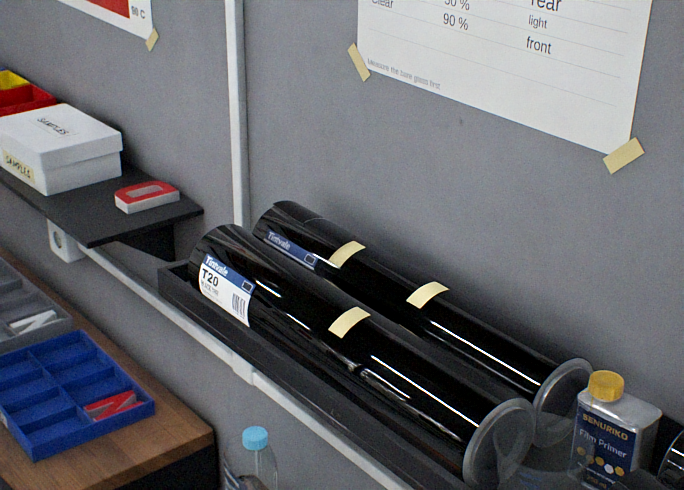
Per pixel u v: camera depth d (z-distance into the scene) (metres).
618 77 1.020
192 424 1.980
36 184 1.822
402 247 1.366
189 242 1.849
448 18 1.179
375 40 1.290
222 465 2.005
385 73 1.292
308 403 1.199
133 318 2.146
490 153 1.188
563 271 1.151
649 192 1.031
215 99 1.636
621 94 1.023
